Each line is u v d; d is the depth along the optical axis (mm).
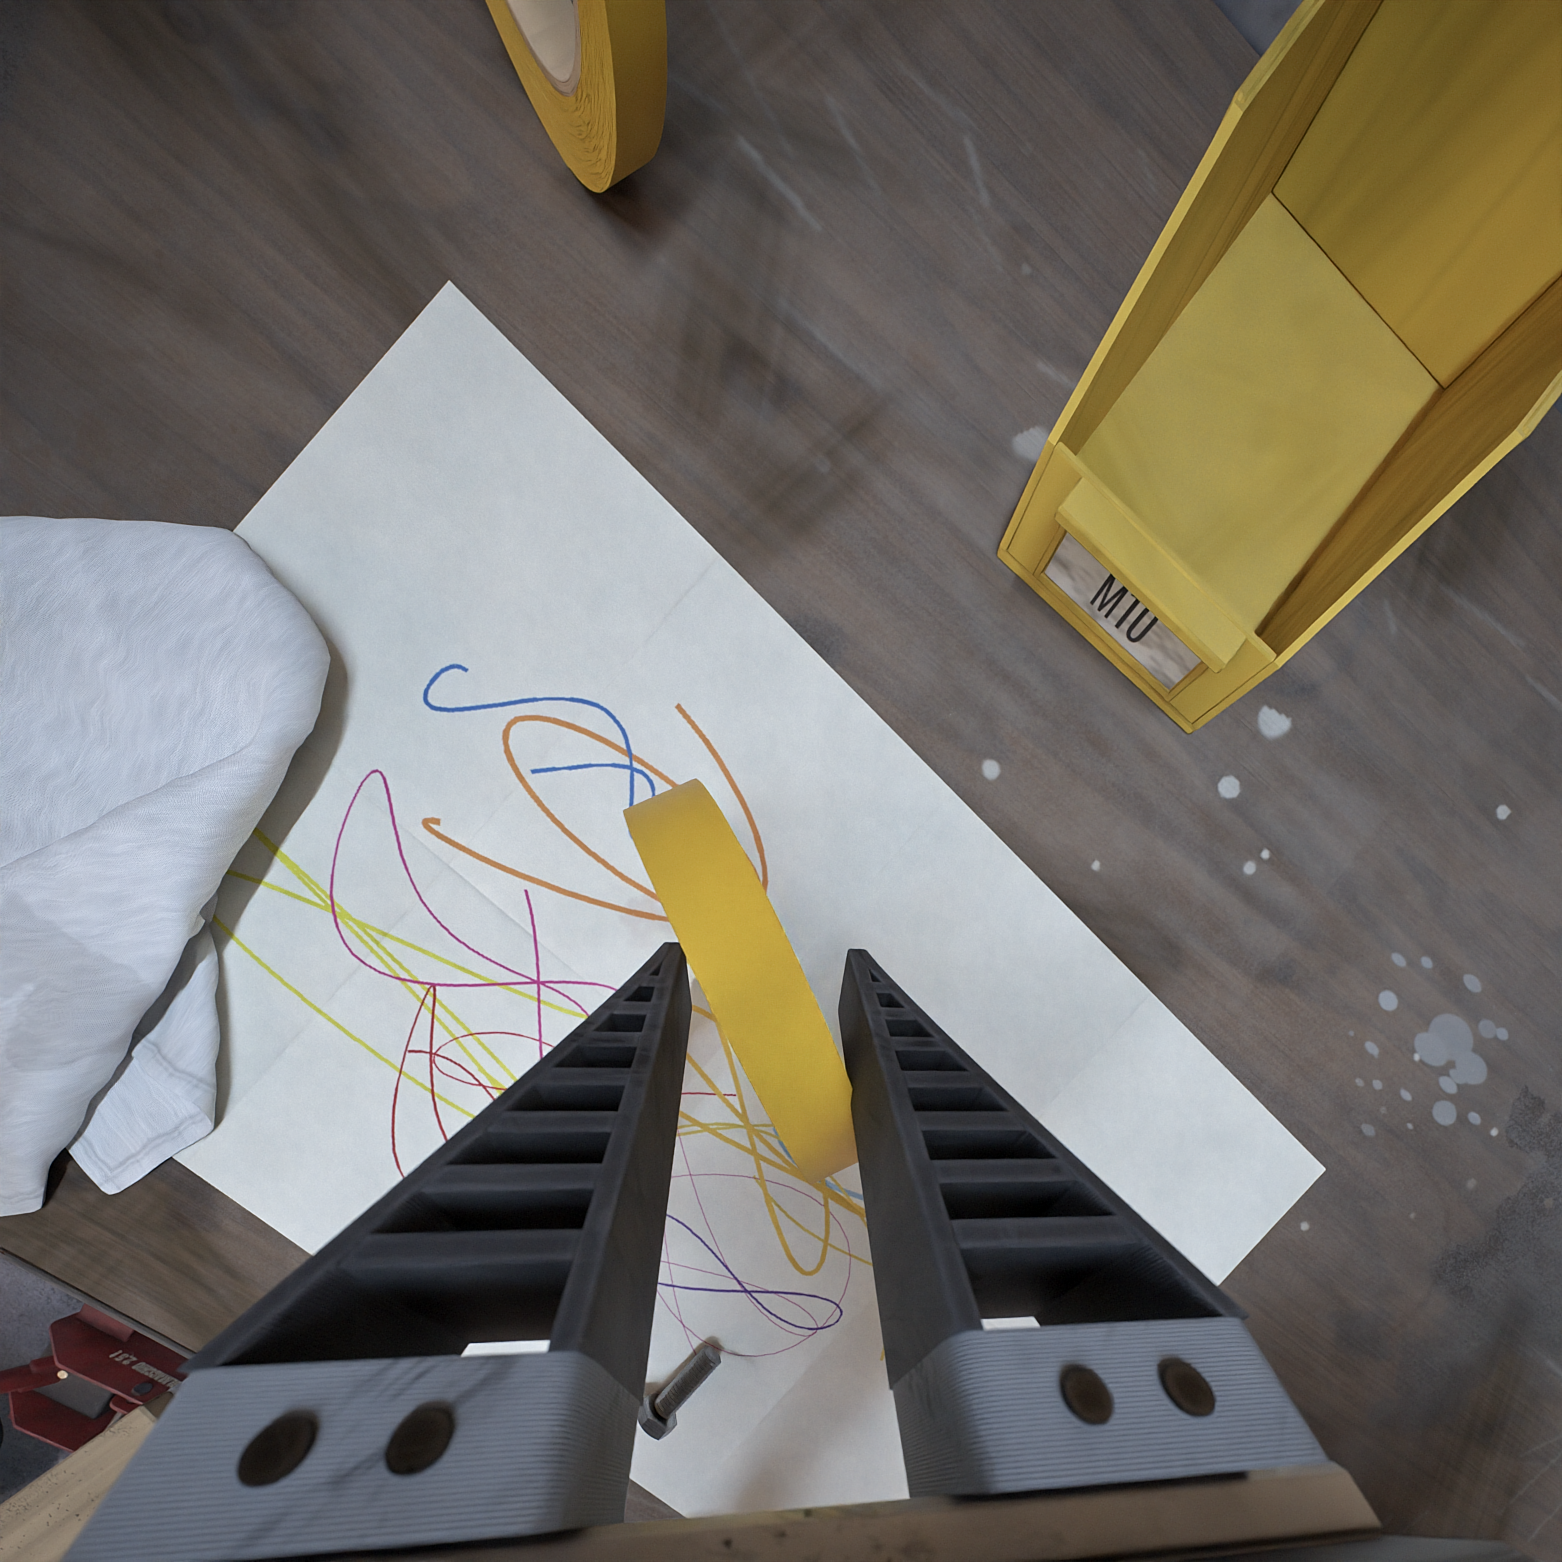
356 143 158
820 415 176
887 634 185
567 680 177
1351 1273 226
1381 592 198
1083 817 197
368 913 179
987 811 194
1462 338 178
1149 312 146
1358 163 165
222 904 175
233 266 159
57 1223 181
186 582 149
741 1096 196
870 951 194
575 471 171
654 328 170
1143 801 198
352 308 162
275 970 178
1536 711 208
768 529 178
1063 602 183
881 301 175
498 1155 63
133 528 147
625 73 130
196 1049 170
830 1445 212
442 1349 63
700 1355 197
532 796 180
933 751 190
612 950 187
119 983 159
